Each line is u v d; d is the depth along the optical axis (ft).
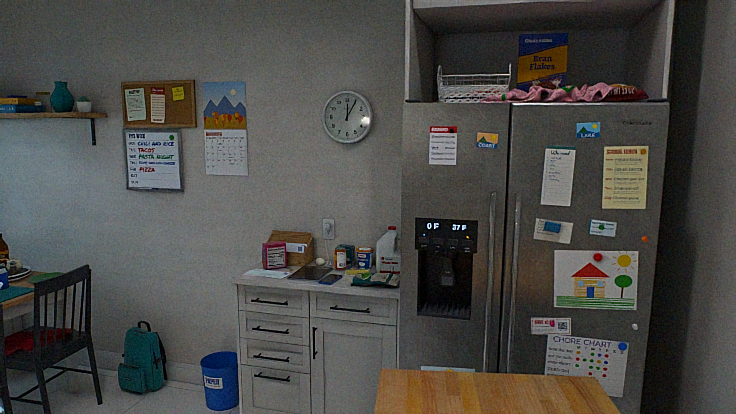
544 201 6.024
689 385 6.418
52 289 8.825
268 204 9.915
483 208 6.255
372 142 9.176
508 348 6.245
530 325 6.321
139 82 10.201
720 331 5.582
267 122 9.657
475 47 8.460
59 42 10.642
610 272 5.973
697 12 6.755
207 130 10.003
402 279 6.674
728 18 5.733
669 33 5.869
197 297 10.689
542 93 6.065
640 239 5.832
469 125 6.147
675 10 7.606
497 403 4.568
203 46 9.768
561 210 6.016
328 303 8.399
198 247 10.492
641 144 5.678
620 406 6.179
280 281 8.481
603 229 5.866
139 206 10.728
